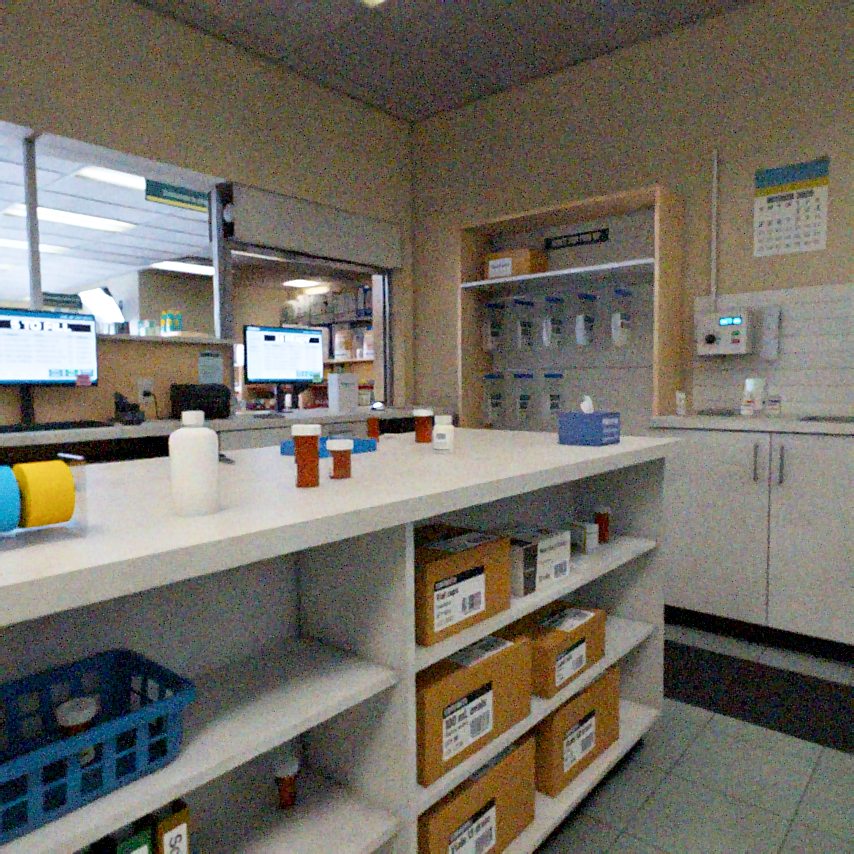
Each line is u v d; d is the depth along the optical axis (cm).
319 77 376.0
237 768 112.7
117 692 91.0
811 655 253.2
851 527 236.6
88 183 569.3
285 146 364.9
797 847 149.9
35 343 268.9
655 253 306.5
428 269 440.2
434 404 443.3
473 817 124.7
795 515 248.3
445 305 432.4
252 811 108.5
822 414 293.3
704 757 185.8
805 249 294.6
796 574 249.1
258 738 85.2
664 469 185.4
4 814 70.0
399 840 106.8
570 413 170.6
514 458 143.0
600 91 354.1
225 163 336.6
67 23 277.2
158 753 81.3
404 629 103.3
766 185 303.5
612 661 167.4
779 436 250.4
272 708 93.0
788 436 248.3
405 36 332.4
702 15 315.9
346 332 733.9
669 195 313.1
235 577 111.1
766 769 179.8
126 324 638.7
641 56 338.5
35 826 67.8
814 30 288.0
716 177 315.5
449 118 421.7
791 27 293.7
